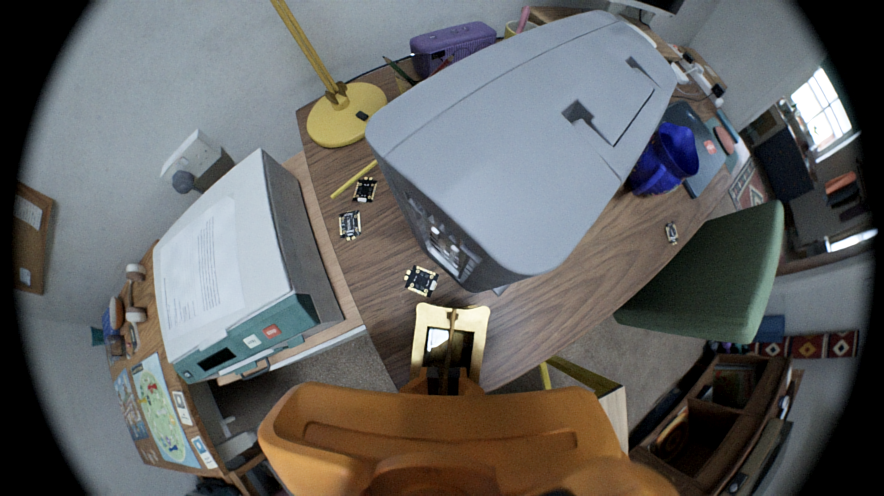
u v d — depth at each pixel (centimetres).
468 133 10.6
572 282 32.2
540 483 6.8
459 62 11.8
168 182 30.5
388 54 41.7
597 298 31.6
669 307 29.7
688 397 71.5
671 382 90.0
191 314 28.4
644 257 32.6
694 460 50.8
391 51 41.3
